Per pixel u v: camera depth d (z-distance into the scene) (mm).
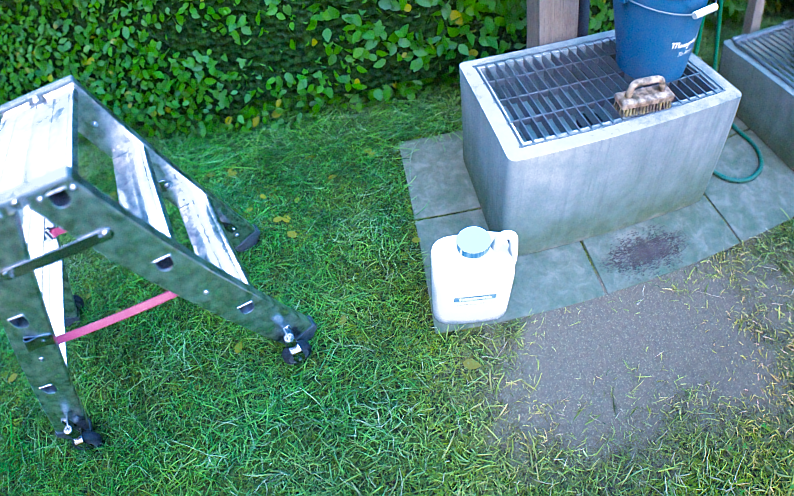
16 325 647
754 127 923
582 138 821
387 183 1412
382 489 600
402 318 963
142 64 1723
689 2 713
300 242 1293
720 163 918
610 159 816
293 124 1838
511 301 892
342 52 1640
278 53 1674
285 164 1642
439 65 1603
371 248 1196
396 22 1550
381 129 1679
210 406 854
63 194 644
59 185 603
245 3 1594
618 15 899
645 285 760
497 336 823
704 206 840
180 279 748
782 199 701
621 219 905
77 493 670
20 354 667
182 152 1887
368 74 1675
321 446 713
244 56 1692
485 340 832
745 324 531
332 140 1664
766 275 583
